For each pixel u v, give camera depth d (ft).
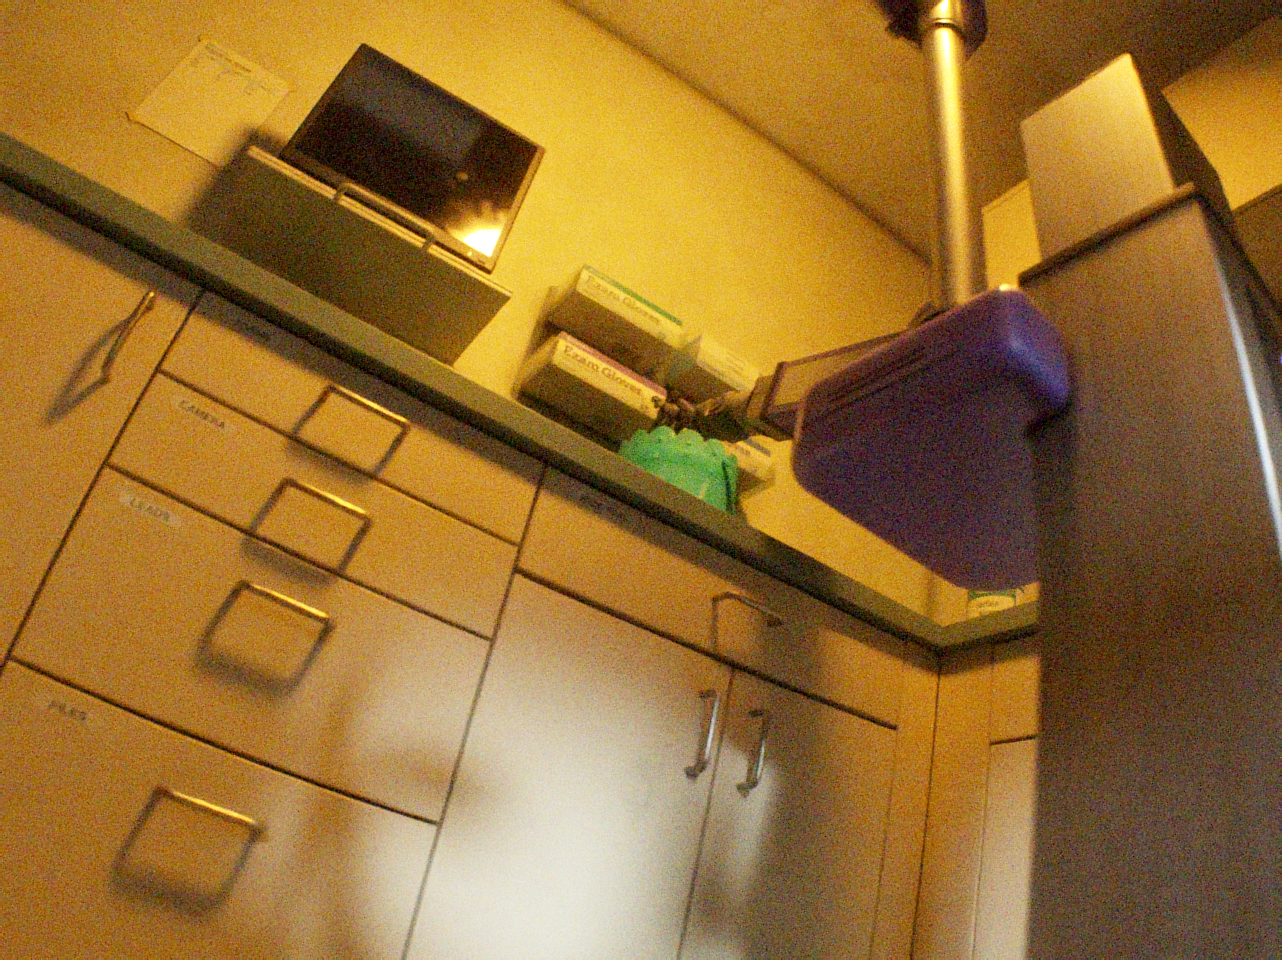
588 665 3.111
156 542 2.427
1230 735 1.348
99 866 2.014
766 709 3.355
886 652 3.984
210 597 2.466
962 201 2.521
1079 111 2.594
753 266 7.124
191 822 2.198
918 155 7.697
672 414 4.924
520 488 3.220
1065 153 2.571
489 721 2.828
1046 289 2.294
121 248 2.654
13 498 2.218
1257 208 4.439
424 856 2.536
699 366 5.751
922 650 4.133
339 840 2.413
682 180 7.034
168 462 2.529
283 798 2.371
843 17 6.668
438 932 2.462
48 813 1.990
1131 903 1.346
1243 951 1.146
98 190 2.596
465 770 2.718
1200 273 1.851
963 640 4.013
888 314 8.013
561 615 3.125
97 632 2.238
